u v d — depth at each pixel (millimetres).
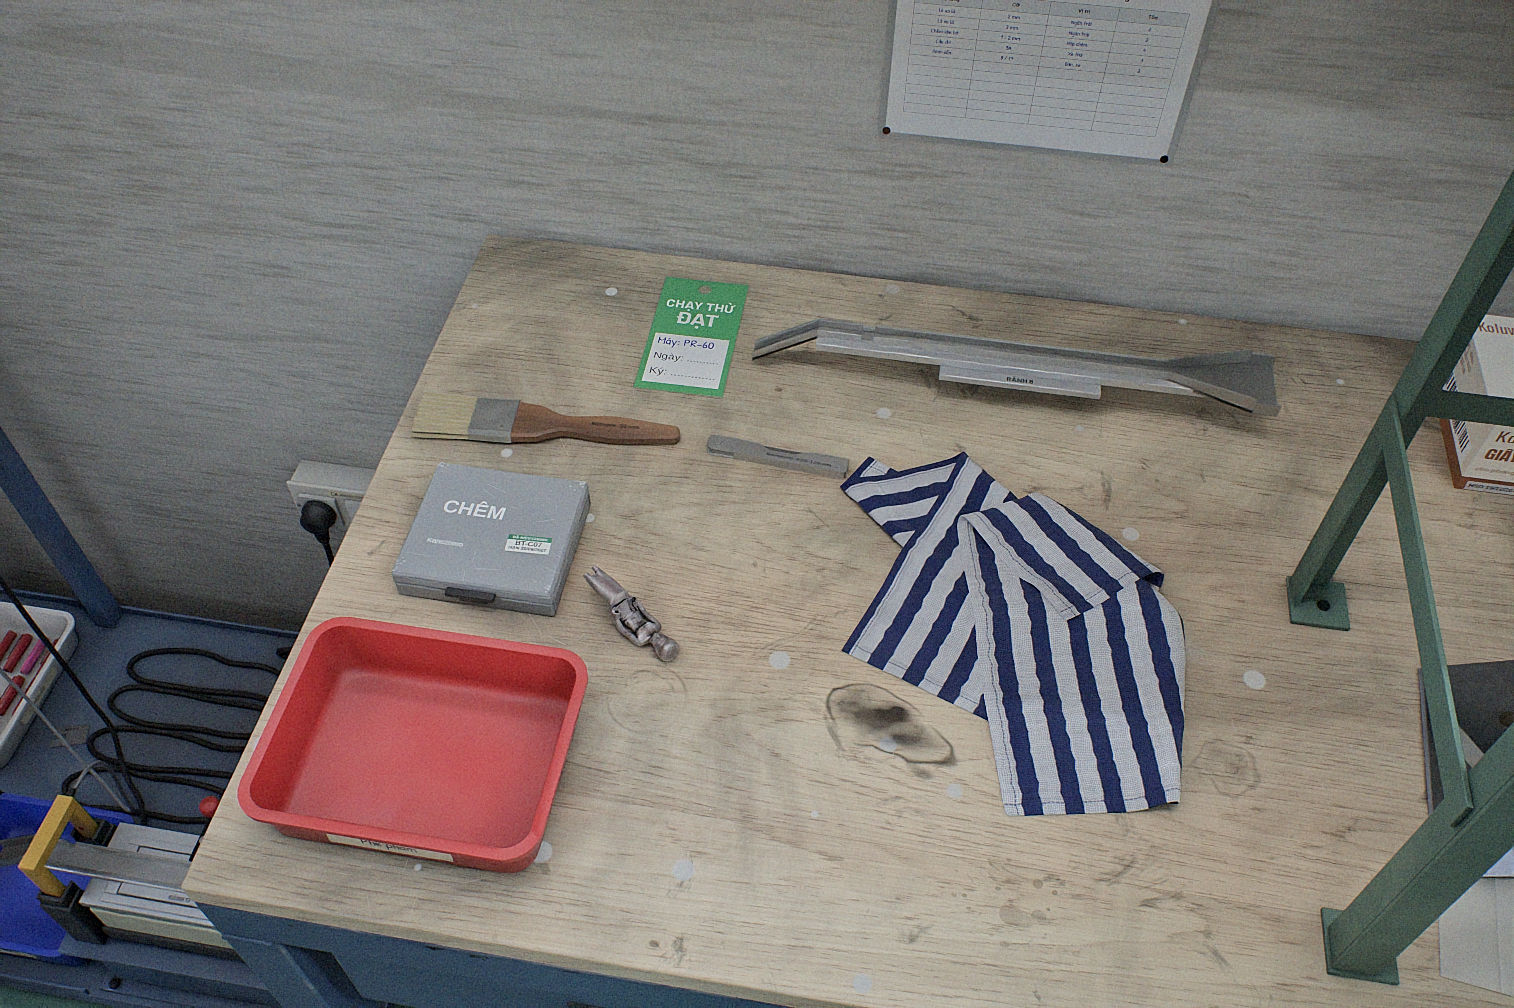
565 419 976
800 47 955
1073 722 823
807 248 1098
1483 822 580
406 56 1020
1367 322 1058
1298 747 815
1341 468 961
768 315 1064
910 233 1068
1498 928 741
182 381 1381
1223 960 730
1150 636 849
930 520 924
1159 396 1007
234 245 1212
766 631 869
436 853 745
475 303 1073
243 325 1296
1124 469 960
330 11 1000
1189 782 800
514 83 1022
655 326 1055
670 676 847
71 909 1215
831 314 1065
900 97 971
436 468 926
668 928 742
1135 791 792
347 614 877
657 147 1045
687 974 725
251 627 1635
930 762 807
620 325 1056
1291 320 1069
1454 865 613
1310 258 1020
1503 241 636
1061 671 847
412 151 1091
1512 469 925
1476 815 580
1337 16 869
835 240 1087
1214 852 771
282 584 1666
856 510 935
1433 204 965
